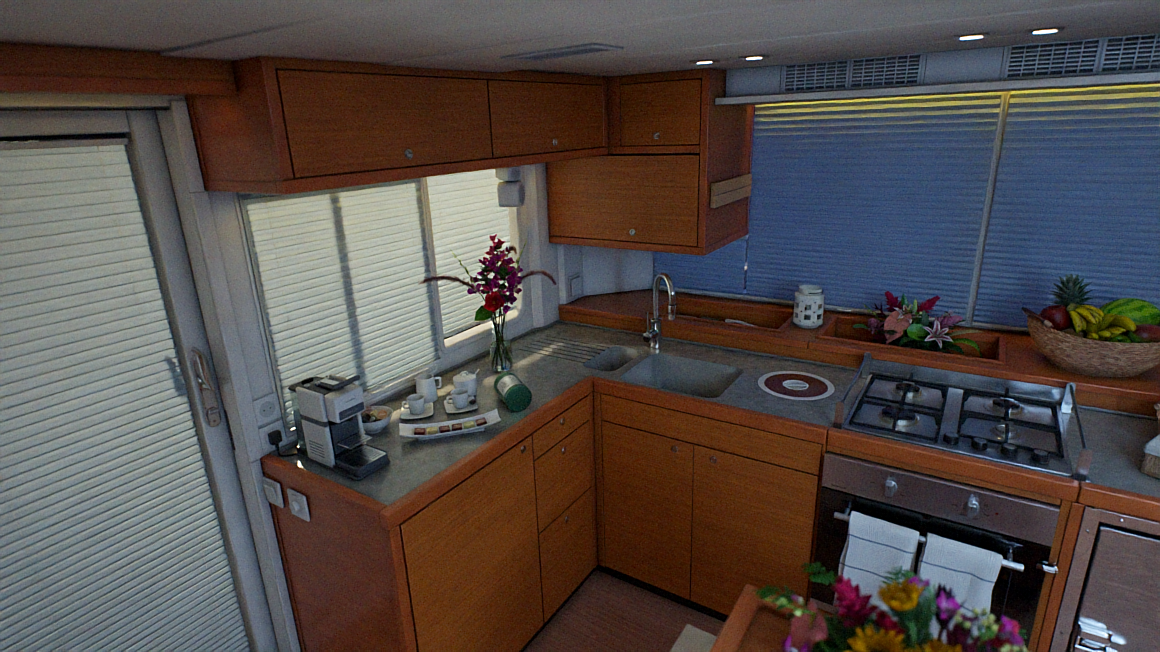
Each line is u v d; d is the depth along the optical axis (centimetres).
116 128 160.3
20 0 82.4
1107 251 230.8
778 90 244.2
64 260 157.2
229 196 176.6
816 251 288.4
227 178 163.3
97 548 173.0
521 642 226.9
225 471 197.2
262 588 213.9
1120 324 206.1
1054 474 171.3
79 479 167.0
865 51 200.6
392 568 168.8
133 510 179.1
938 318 244.2
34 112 146.3
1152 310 209.6
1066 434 191.7
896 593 105.0
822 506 202.9
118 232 166.8
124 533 178.4
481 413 222.1
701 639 133.3
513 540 213.5
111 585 177.4
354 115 163.6
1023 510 170.4
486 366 265.5
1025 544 172.5
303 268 196.9
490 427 211.5
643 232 274.5
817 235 286.6
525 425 210.0
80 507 168.3
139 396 176.4
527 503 217.5
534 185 289.3
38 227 152.2
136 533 180.3
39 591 162.4
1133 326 202.5
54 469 161.9
